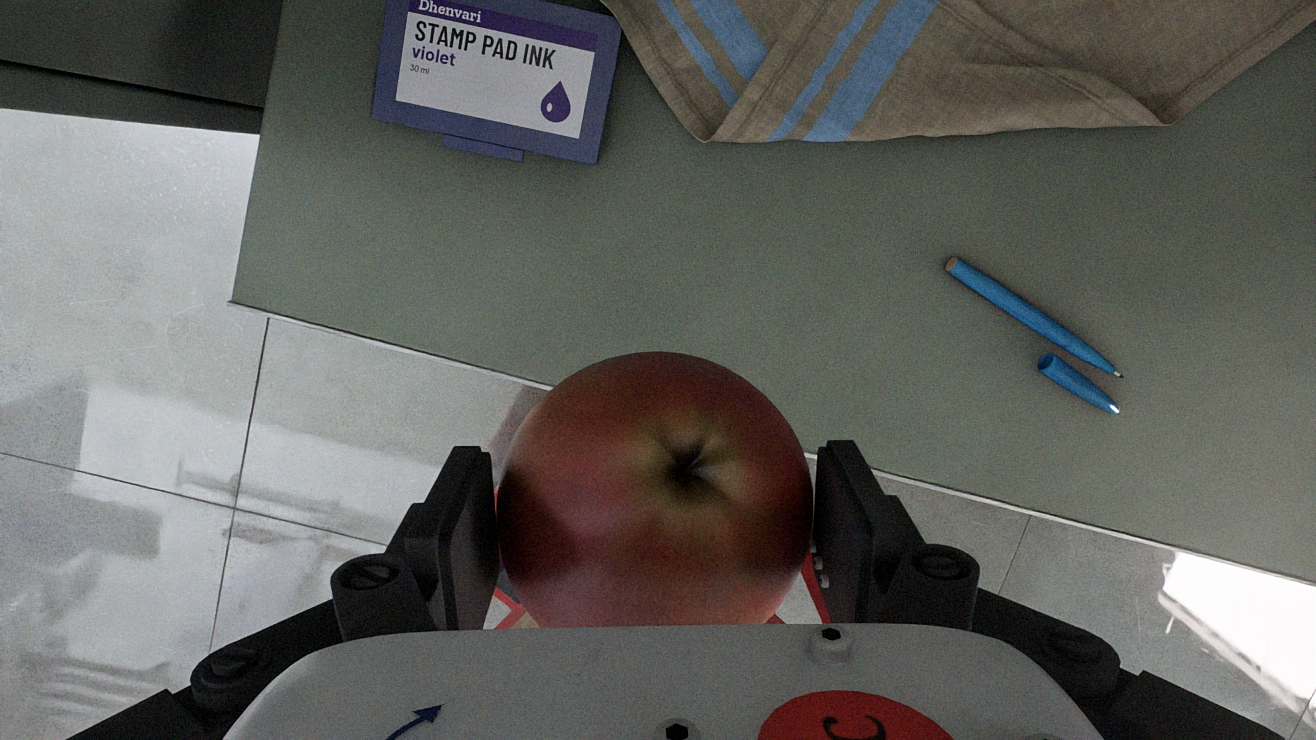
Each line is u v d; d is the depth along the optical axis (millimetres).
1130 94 421
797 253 434
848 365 449
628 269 432
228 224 1154
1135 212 436
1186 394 461
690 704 88
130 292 1169
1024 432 462
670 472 150
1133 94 421
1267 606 1365
